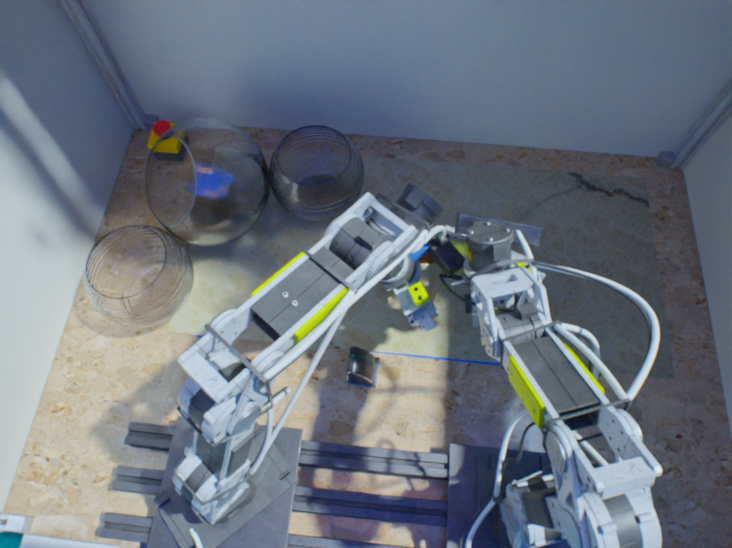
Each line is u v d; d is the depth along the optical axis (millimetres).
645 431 987
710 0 881
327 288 607
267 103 1219
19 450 975
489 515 879
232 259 1146
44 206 992
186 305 1102
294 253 1150
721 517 922
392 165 1244
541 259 1137
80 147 1089
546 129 1205
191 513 885
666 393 1016
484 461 915
